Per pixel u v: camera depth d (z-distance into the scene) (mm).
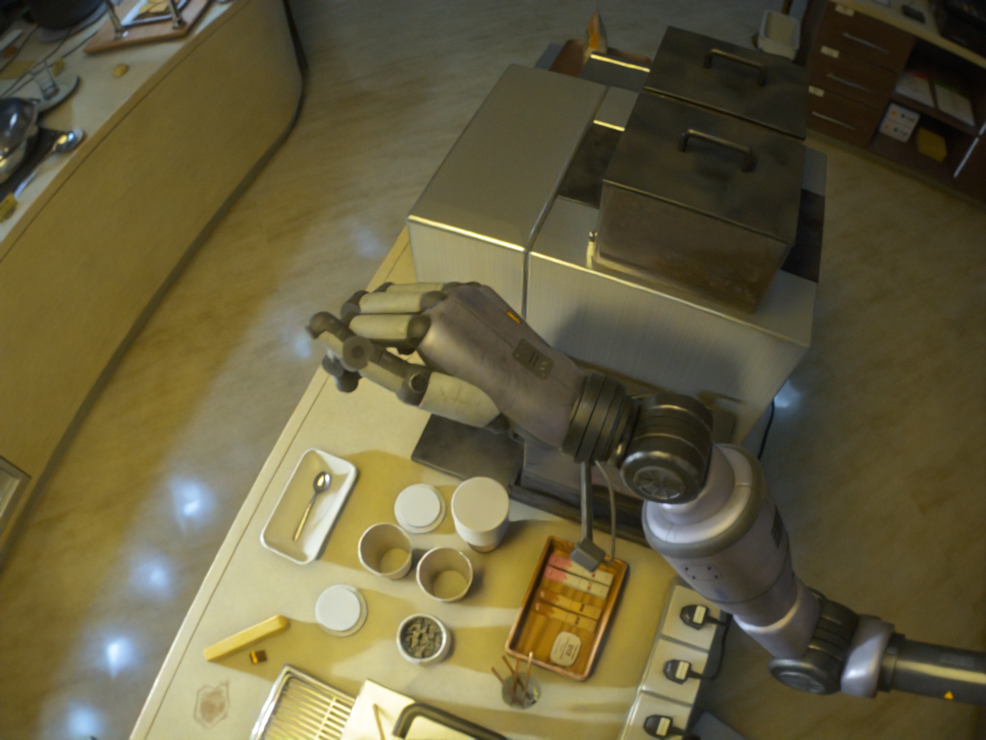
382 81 3125
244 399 2237
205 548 1969
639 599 1033
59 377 1969
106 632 1811
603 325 804
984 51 2034
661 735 865
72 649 1772
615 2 3543
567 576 1030
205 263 2550
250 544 1080
